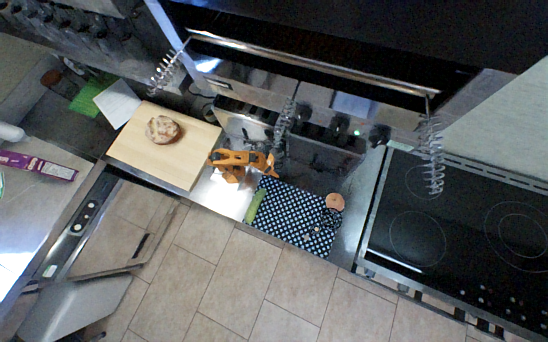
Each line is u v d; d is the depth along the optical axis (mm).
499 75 244
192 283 1687
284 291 1606
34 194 1050
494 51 225
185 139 1046
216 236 1786
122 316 1660
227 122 915
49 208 1017
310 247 848
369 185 906
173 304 1652
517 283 735
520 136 699
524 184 830
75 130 1153
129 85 1218
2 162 867
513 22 198
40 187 1059
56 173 968
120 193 1233
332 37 466
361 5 236
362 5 235
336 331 1496
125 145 1069
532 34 201
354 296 1553
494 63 235
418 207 845
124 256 1453
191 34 411
